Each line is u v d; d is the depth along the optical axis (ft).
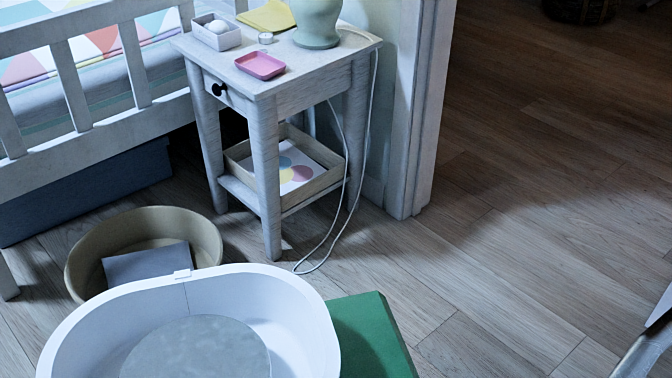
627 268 5.752
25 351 5.007
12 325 5.206
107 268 5.457
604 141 7.338
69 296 5.454
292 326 3.748
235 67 4.766
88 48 5.415
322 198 6.502
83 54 5.348
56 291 5.497
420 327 5.215
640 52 9.106
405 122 5.500
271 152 4.998
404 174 5.850
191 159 7.016
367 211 6.347
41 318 5.265
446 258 5.838
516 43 9.309
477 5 10.389
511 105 7.949
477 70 8.657
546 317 5.304
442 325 5.231
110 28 5.681
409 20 4.927
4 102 4.609
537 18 10.004
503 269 5.733
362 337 3.779
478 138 7.371
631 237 6.074
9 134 4.753
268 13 5.465
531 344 5.087
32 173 5.013
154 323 3.709
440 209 6.380
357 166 5.957
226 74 4.681
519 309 5.370
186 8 5.278
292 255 5.857
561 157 7.088
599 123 7.637
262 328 3.813
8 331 5.158
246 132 7.443
